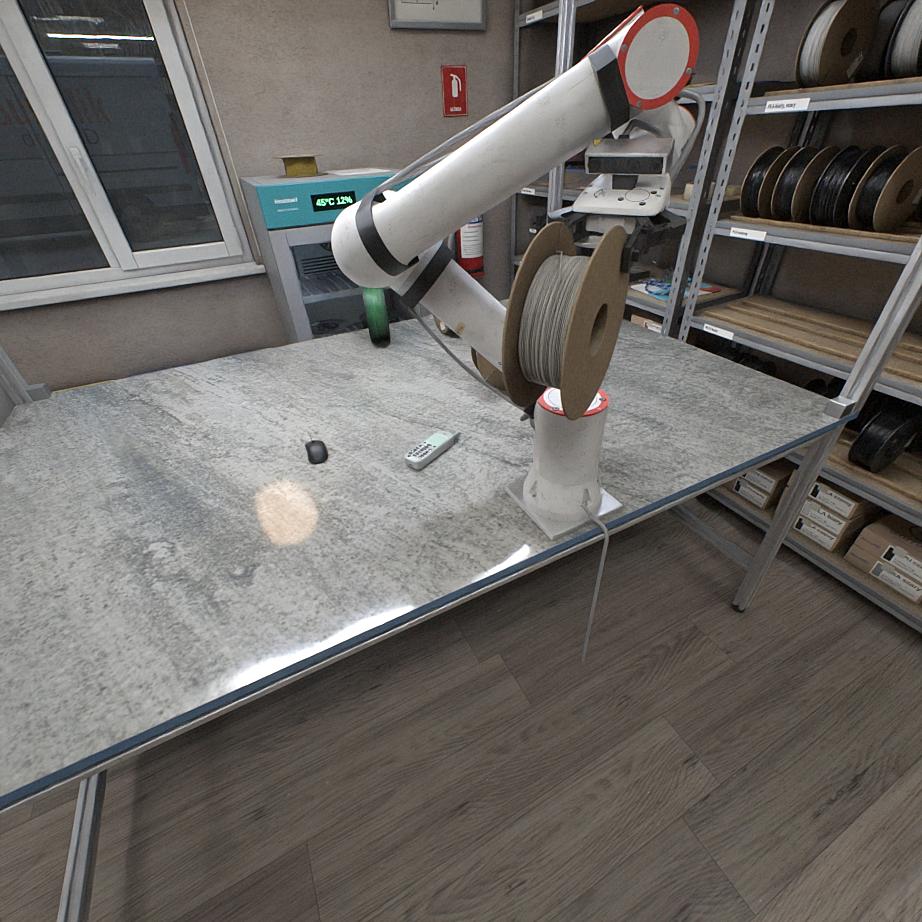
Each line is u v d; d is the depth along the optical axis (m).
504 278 2.769
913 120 1.382
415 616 0.733
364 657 1.483
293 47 1.819
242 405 1.257
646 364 1.349
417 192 0.563
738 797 1.139
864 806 1.116
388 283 0.678
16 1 1.533
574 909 0.992
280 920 1.000
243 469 1.012
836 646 1.444
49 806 1.195
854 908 0.978
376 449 1.052
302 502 0.911
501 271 2.736
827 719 1.274
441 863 1.062
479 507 0.874
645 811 1.123
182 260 2.060
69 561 0.811
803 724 1.266
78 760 0.548
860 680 1.356
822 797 1.133
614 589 1.652
